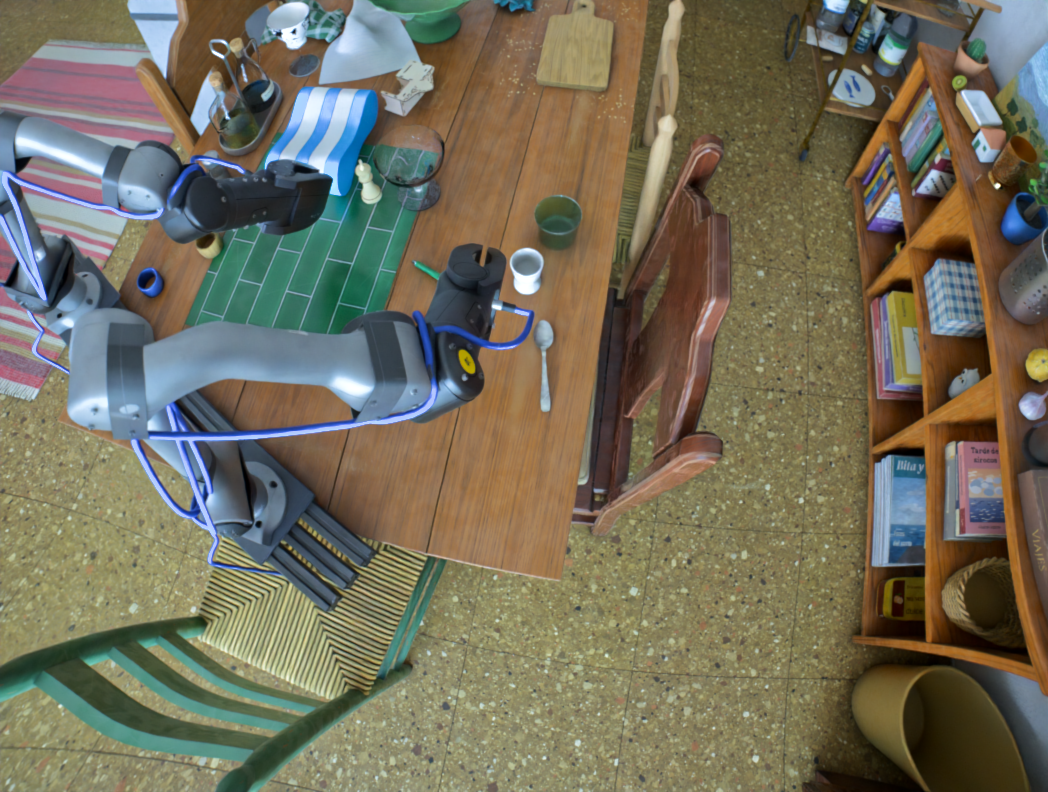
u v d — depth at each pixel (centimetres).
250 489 64.3
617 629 127.2
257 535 65.3
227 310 89.4
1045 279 94.9
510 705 114.6
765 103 227.6
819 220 198.2
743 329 175.0
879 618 121.4
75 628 114.5
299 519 99.9
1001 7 137.9
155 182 56.8
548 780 105.2
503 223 101.9
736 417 159.9
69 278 78.1
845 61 175.8
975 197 122.9
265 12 180.9
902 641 103.6
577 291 95.6
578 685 118.5
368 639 87.7
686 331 74.9
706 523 143.4
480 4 134.4
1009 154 117.4
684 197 90.3
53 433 139.1
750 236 193.2
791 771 107.3
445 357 51.8
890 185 174.9
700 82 231.6
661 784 105.5
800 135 219.4
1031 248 99.8
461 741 108.8
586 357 89.6
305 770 103.3
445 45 126.0
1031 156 118.0
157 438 37.4
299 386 83.8
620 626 127.7
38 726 106.1
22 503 128.3
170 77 100.8
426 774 104.4
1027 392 96.3
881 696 104.5
